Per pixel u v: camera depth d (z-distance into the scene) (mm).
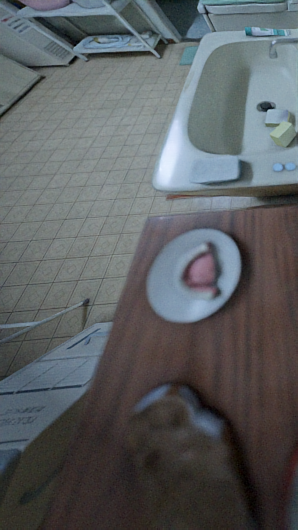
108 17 1773
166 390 182
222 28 809
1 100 1475
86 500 156
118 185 1155
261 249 258
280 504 154
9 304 840
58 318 813
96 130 1399
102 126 1421
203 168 359
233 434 174
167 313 210
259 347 205
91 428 176
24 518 371
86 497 156
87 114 1491
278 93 730
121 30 1909
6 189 1143
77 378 531
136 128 1408
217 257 248
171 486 153
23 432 407
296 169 388
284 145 561
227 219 280
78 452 169
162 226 275
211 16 754
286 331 212
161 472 157
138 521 151
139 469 156
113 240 984
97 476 162
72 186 1152
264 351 203
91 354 620
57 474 404
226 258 244
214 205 1084
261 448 169
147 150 1298
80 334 731
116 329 214
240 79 770
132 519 151
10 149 1307
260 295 230
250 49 715
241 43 689
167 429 168
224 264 242
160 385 190
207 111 576
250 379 192
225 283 228
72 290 867
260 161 399
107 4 1394
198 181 344
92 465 165
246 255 254
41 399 478
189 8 2616
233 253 244
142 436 165
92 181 1170
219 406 183
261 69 787
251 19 778
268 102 682
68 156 1273
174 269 240
